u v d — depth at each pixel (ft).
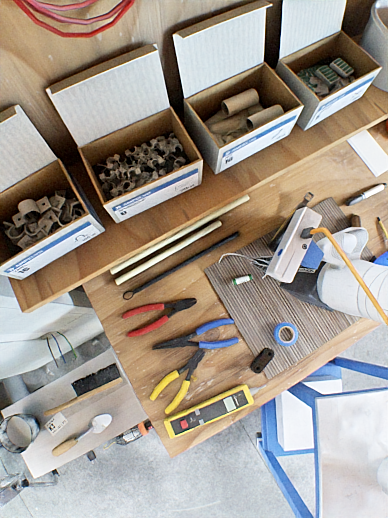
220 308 2.331
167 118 1.171
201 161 1.076
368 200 2.539
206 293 2.361
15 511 4.242
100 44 0.857
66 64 0.857
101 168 1.215
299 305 2.316
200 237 2.478
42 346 3.280
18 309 1.761
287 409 3.719
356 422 2.116
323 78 1.259
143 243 1.198
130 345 2.271
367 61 1.214
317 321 2.283
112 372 3.337
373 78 1.239
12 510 4.244
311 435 3.627
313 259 1.164
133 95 1.024
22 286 1.161
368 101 1.360
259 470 4.428
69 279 1.166
